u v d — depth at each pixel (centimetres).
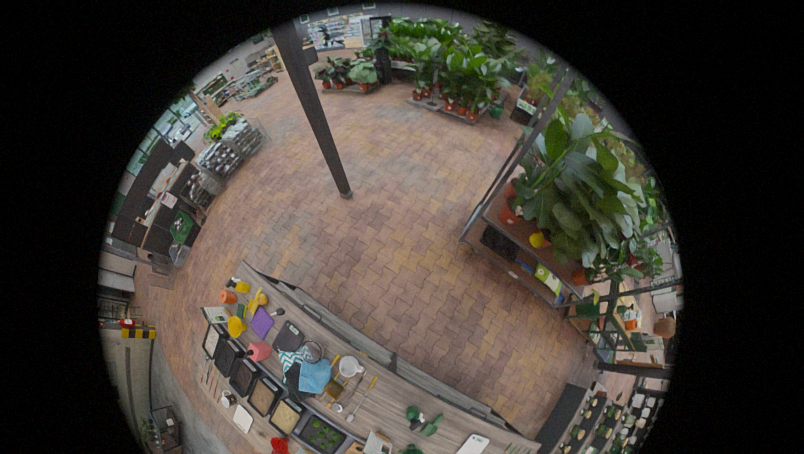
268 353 94.6
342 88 245.4
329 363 93.1
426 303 189.3
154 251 164.8
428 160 214.0
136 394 124.8
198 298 202.0
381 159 216.5
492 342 181.1
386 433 88.6
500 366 177.0
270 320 98.1
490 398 172.6
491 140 219.9
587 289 182.3
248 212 215.6
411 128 225.4
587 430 102.5
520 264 170.8
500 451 82.8
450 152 215.7
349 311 191.0
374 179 211.7
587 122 33.1
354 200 208.3
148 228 133.3
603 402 103.5
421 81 180.2
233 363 87.5
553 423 147.6
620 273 69.4
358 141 224.0
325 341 96.7
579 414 122.1
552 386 168.6
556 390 167.2
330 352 95.9
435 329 185.5
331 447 87.1
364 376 93.6
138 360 147.7
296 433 88.8
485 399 172.8
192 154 259.3
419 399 90.9
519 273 169.6
